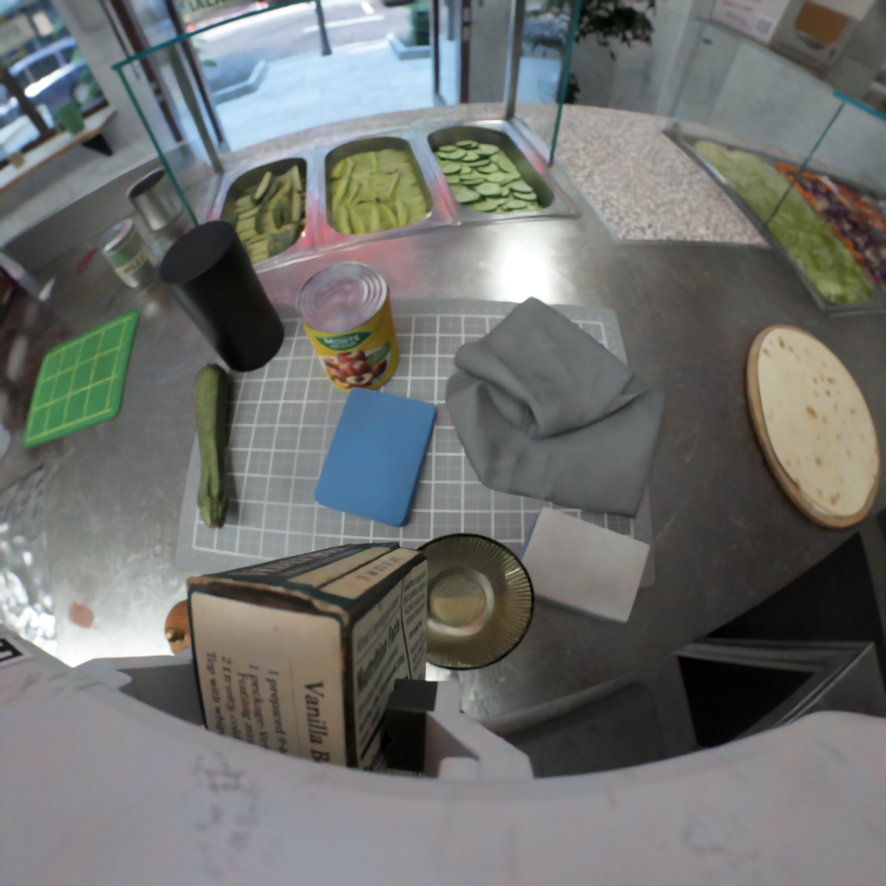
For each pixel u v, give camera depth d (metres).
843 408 0.372
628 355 0.413
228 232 0.286
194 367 0.412
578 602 0.284
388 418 0.362
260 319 0.361
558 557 0.298
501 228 0.487
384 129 0.612
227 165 0.595
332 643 0.057
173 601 0.313
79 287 0.491
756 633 1.051
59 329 0.455
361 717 0.060
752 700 0.950
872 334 0.454
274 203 0.577
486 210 0.538
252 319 0.350
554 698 0.288
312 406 0.388
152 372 0.412
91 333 0.442
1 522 0.328
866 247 0.579
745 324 0.438
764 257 0.501
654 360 0.411
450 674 0.299
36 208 1.415
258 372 0.404
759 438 0.369
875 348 0.441
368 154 0.604
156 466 0.366
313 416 0.384
